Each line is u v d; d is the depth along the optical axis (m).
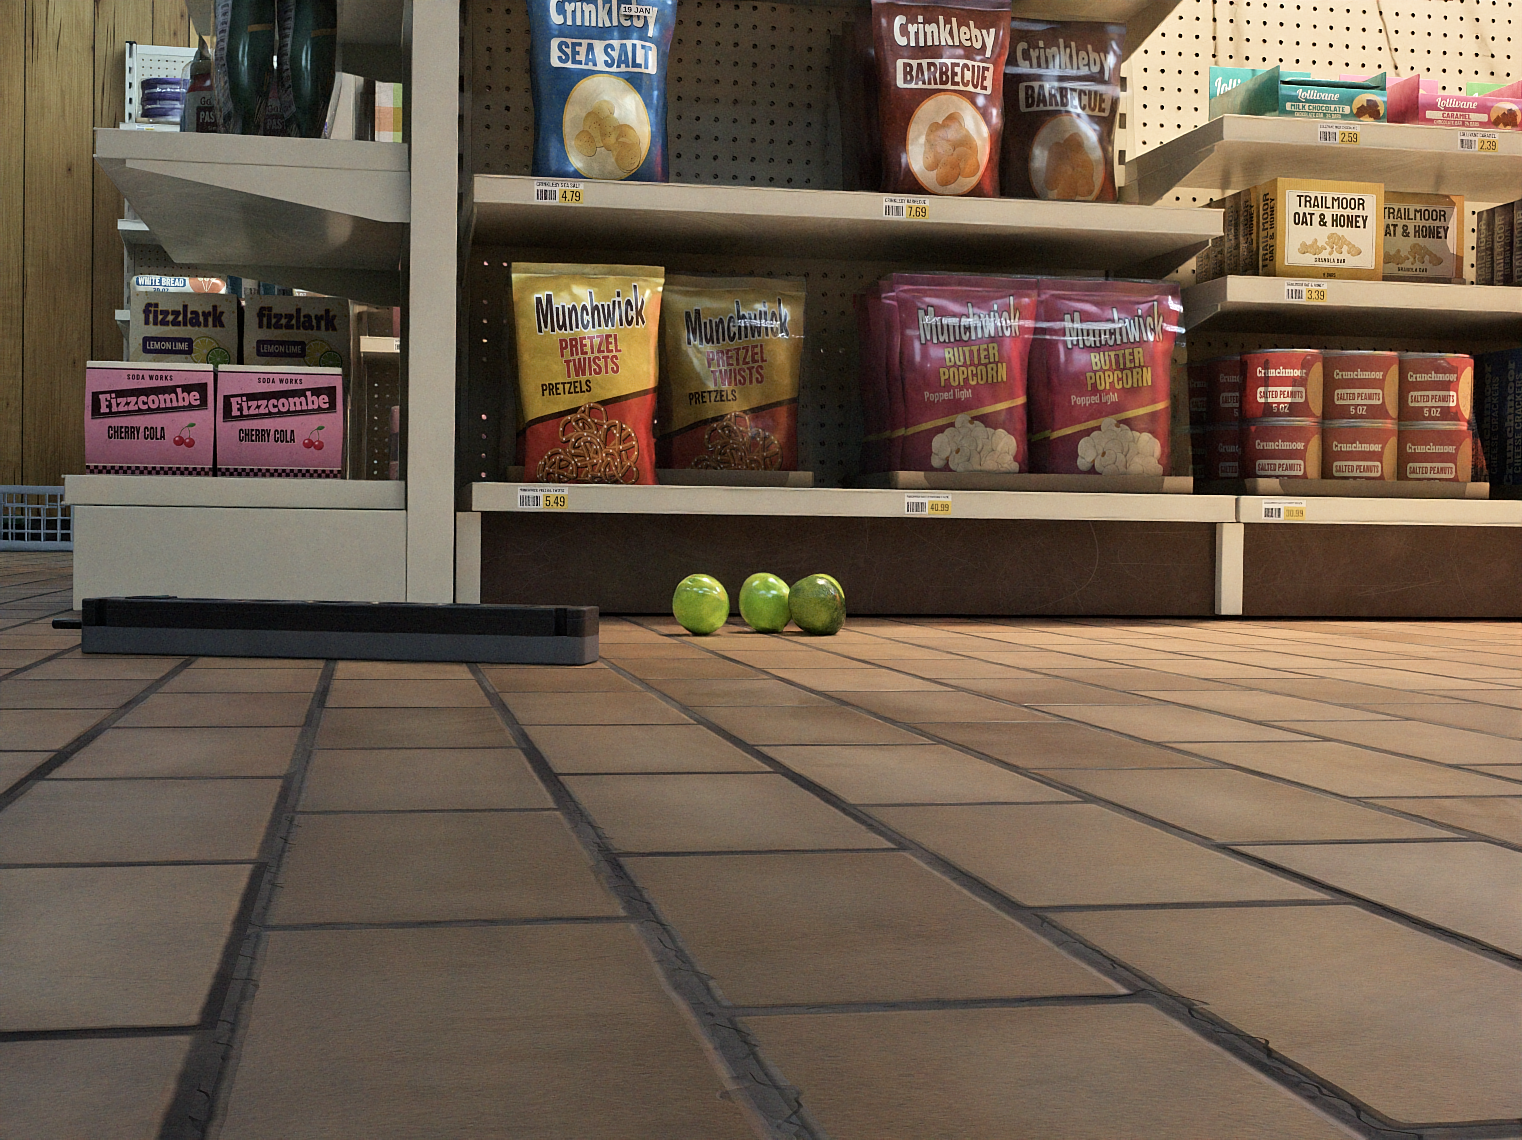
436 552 2.168
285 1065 0.377
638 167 2.304
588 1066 0.379
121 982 0.443
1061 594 2.370
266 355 2.584
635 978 0.454
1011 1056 0.391
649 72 2.310
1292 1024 0.419
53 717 1.029
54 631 1.809
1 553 5.667
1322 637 2.011
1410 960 0.484
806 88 2.688
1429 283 2.472
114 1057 0.381
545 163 2.297
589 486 2.227
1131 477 2.365
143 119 6.311
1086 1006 0.433
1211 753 0.935
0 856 0.605
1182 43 2.790
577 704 1.145
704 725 1.034
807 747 0.937
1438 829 0.702
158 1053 0.384
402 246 3.018
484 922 0.515
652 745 0.936
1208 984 0.456
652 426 2.290
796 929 0.512
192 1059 0.380
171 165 2.127
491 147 2.609
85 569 2.100
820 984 0.450
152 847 0.626
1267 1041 0.405
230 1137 0.333
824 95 2.693
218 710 1.079
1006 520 2.355
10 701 1.115
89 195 6.616
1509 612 2.484
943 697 1.227
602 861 0.611
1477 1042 0.407
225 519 2.127
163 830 0.660
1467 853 0.649
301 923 0.511
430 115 2.157
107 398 2.144
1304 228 2.454
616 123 2.292
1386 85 2.725
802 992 0.442
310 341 2.594
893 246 2.553
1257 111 2.529
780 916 0.528
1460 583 2.470
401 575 2.163
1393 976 0.466
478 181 2.248
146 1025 0.406
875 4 2.386
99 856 0.608
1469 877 0.604
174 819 0.685
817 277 2.696
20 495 6.594
